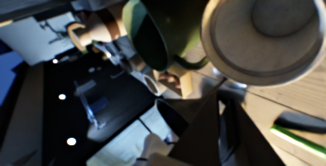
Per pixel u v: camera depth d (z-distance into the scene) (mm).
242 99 302
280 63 141
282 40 168
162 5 165
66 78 4946
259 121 302
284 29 168
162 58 263
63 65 6179
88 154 2241
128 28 236
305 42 127
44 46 2604
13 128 2337
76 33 257
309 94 196
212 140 55
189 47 215
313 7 140
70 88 4258
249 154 52
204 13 140
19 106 2895
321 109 196
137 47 260
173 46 179
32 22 2388
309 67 101
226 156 67
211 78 340
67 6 1211
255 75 157
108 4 553
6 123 2262
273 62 150
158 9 162
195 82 406
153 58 264
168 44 171
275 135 291
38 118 3212
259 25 186
